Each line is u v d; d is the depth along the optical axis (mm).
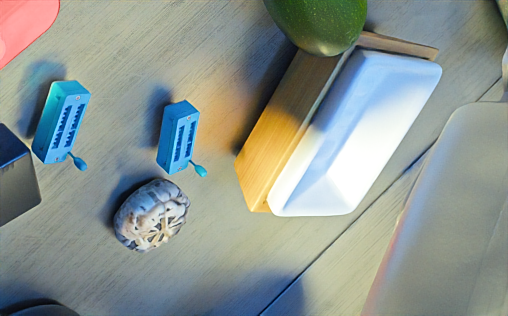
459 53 830
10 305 657
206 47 632
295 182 681
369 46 668
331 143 735
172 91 636
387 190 884
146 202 656
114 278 711
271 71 687
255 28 651
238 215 763
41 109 575
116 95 607
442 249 158
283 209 693
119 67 595
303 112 671
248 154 703
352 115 728
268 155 689
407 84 722
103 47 578
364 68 654
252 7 638
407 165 884
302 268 872
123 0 567
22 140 580
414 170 884
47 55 555
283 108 686
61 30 551
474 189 165
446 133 180
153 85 622
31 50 546
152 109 634
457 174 169
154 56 608
